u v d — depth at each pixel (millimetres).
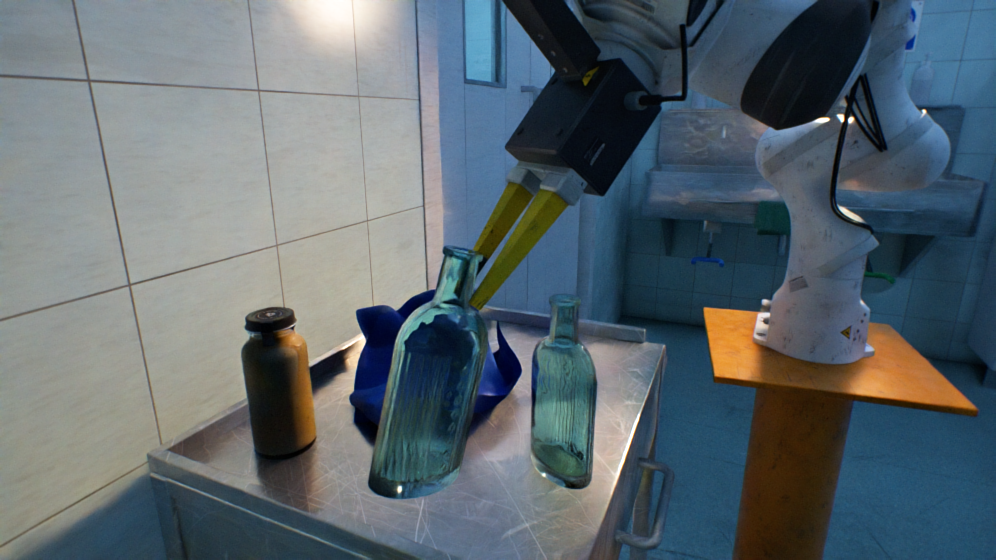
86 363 525
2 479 472
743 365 877
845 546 1506
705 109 2698
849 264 847
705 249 3002
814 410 898
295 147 740
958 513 1627
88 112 502
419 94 1003
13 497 481
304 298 787
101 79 509
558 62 346
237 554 474
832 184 812
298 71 730
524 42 1559
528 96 1633
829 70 375
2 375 464
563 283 2208
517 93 1553
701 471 1831
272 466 503
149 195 563
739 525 1061
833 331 873
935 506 1657
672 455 1919
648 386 648
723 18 337
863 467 1845
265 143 693
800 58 375
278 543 444
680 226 3028
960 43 2342
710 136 2827
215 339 656
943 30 2354
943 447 1953
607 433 551
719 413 2190
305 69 741
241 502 446
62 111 483
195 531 495
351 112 837
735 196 2431
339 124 815
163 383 600
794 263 899
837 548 1499
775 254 2859
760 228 2360
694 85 443
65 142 488
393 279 993
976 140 2400
